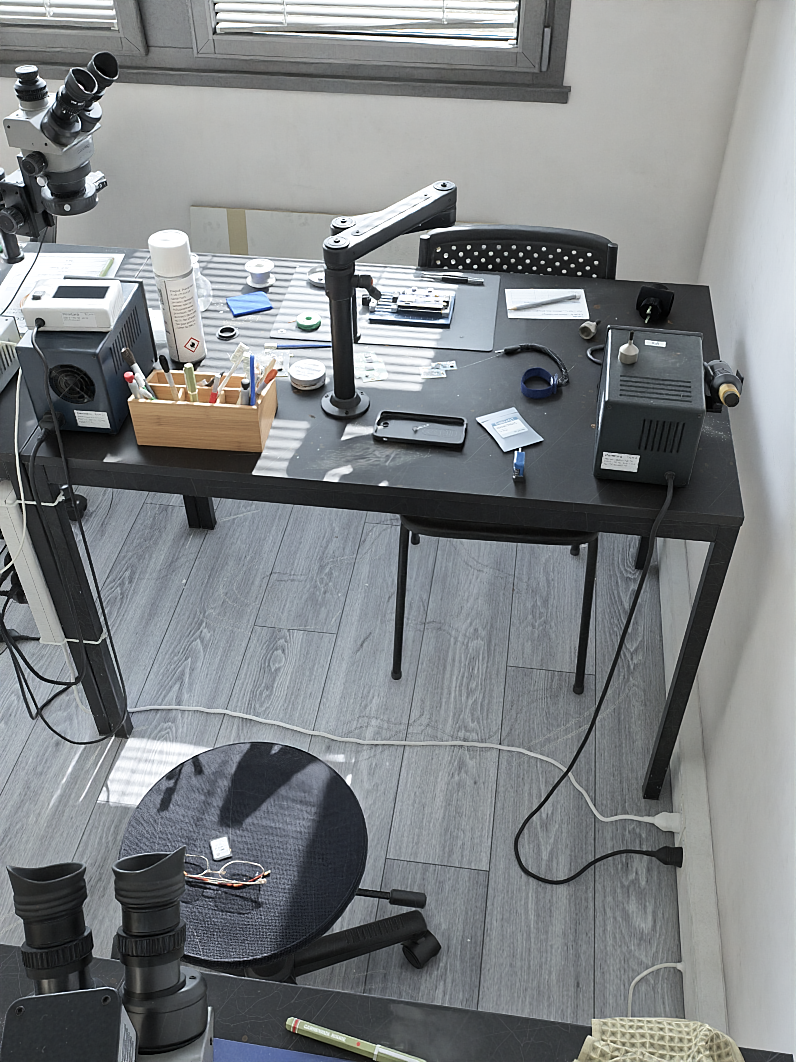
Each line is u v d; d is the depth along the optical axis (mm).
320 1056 938
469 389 1711
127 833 1387
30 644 2284
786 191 1699
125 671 2226
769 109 1890
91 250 2071
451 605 2364
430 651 2264
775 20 1910
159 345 1814
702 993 1611
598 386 1646
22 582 1784
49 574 1778
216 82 2363
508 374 1743
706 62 2199
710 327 1848
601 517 1518
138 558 2483
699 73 2216
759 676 1583
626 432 1461
